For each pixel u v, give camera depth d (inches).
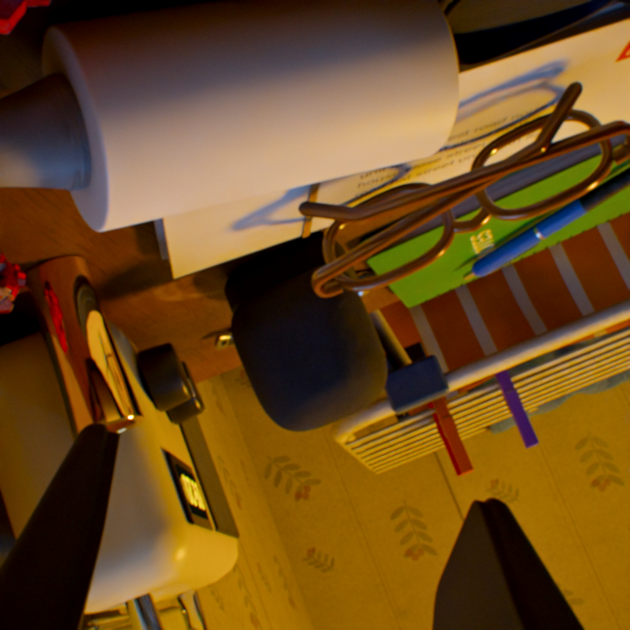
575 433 55.06
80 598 2.66
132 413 15.37
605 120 17.96
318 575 55.15
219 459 47.64
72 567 2.72
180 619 25.24
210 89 9.81
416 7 10.86
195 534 16.86
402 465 55.79
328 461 56.31
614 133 14.86
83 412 15.20
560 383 44.53
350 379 17.87
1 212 13.71
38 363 16.65
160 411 17.45
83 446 3.20
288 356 17.87
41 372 16.60
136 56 9.62
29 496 16.19
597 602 53.22
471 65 12.98
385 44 10.59
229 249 16.88
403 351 34.68
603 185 21.61
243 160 10.21
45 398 16.50
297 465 56.46
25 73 10.88
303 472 56.35
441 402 35.56
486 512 3.53
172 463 16.74
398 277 16.08
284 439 56.83
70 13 10.20
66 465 3.11
